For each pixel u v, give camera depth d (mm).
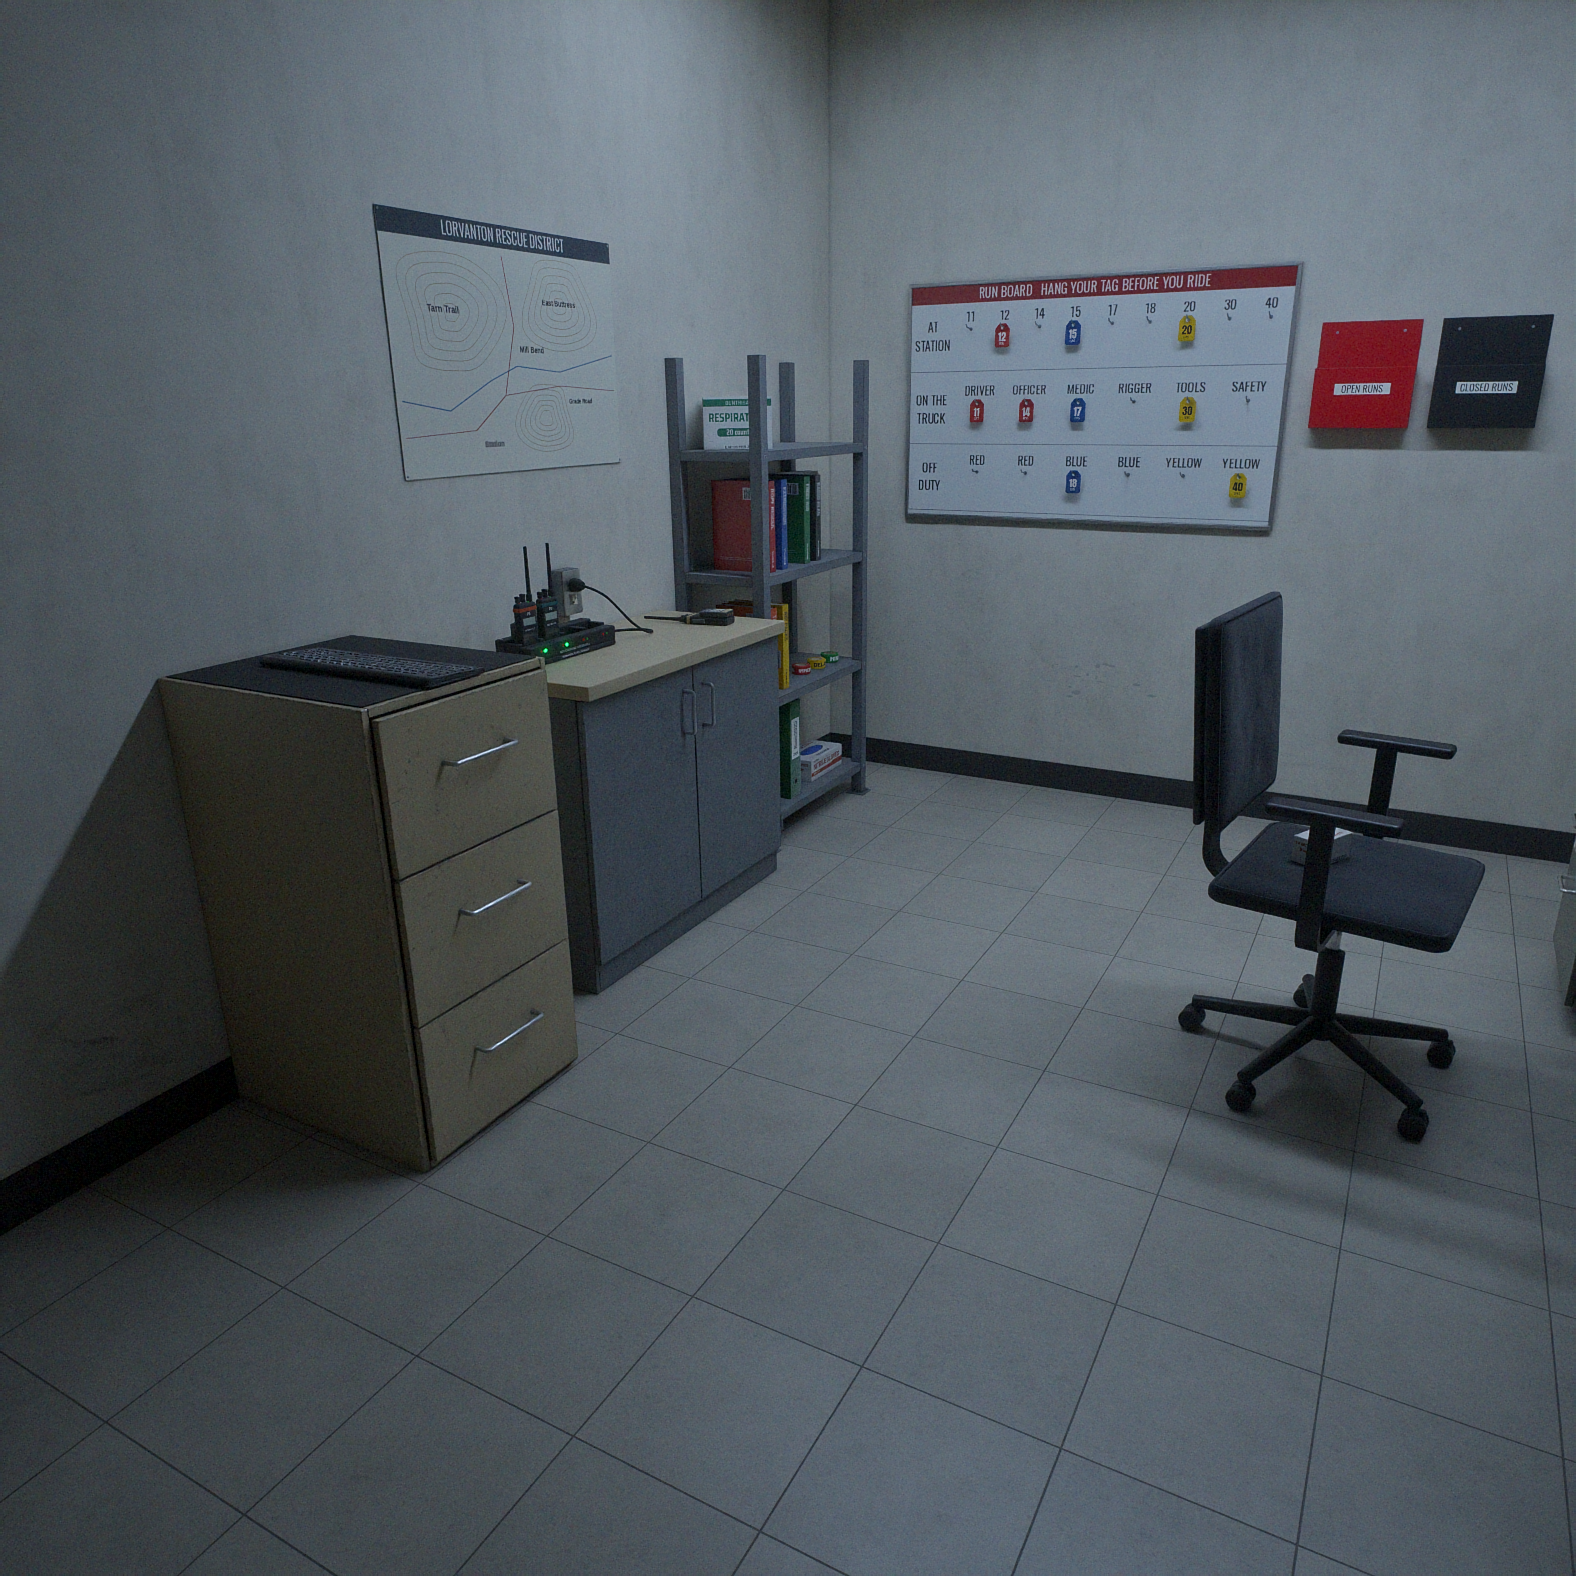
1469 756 3576
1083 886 3416
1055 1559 1436
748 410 3261
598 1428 1630
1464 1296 1844
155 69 1967
